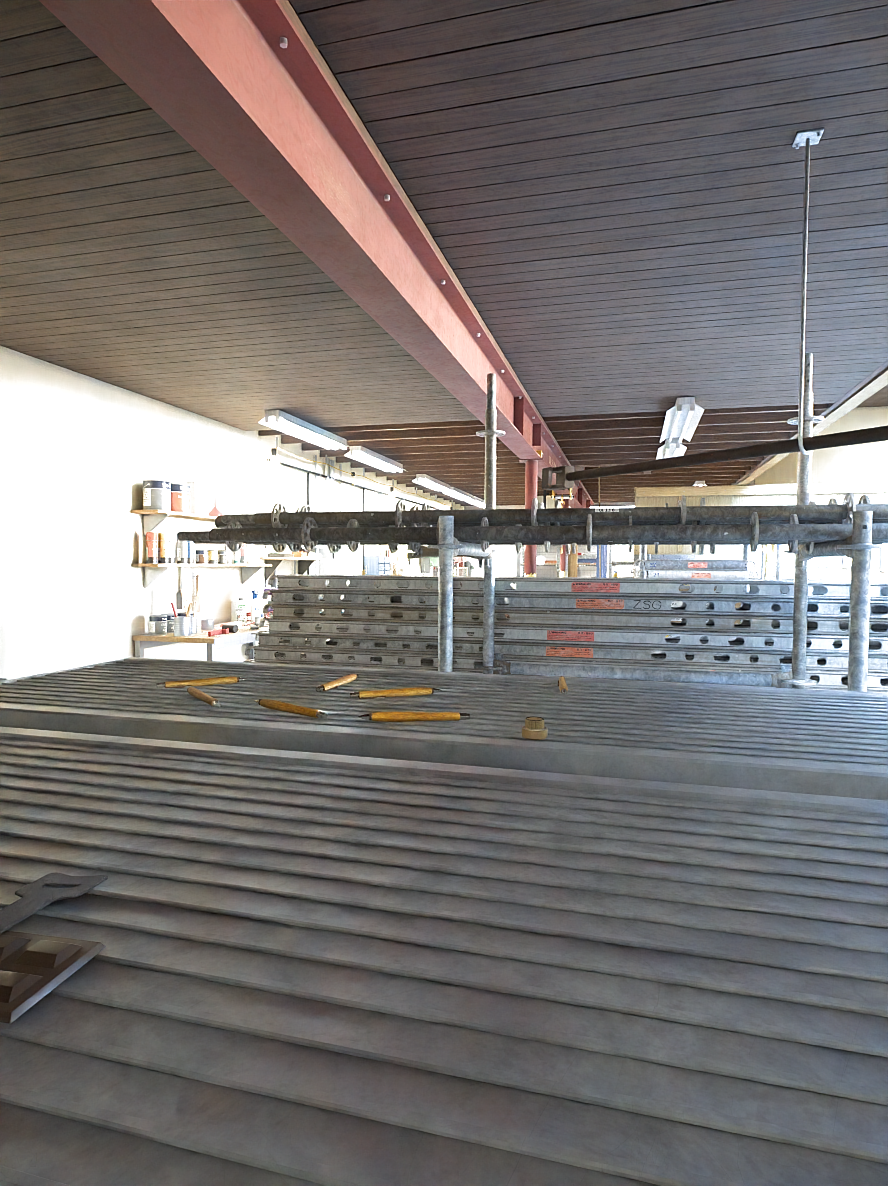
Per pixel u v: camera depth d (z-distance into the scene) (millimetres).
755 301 2888
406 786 654
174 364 3862
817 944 385
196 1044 302
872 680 2737
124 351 3633
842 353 3584
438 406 4847
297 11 1387
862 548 1980
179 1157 244
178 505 4702
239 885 444
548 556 12986
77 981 346
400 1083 280
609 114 1697
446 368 2786
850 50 1481
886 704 1052
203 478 5248
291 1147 249
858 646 1995
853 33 1435
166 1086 277
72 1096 272
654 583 2936
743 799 611
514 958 367
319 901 430
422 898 435
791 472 9253
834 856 502
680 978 347
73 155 1883
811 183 1996
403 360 3757
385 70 1551
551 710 1000
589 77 1570
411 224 2153
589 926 402
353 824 552
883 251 2423
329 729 851
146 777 672
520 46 1476
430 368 2787
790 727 895
